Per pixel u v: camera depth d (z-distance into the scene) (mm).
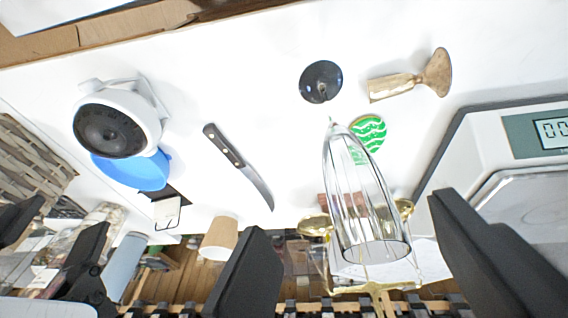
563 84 302
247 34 266
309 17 251
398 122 357
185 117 361
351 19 252
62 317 138
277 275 92
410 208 458
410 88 272
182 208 583
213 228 543
